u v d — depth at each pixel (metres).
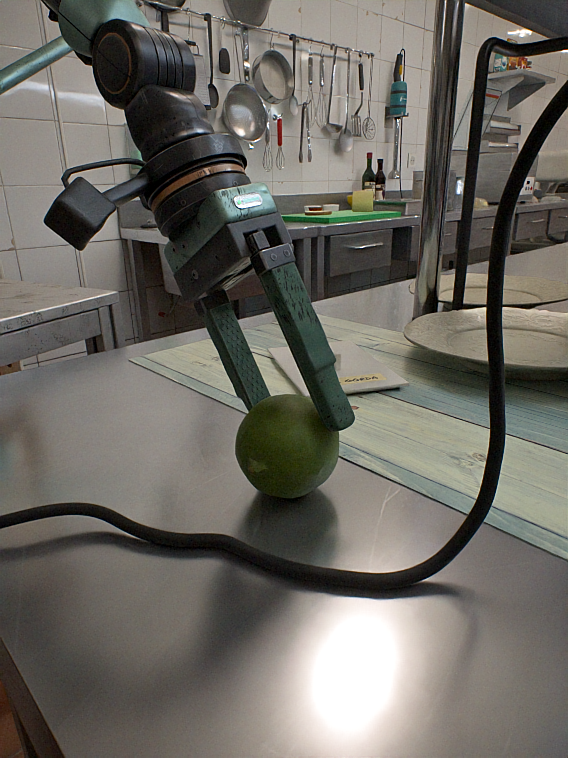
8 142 1.664
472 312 0.638
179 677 0.202
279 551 0.270
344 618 0.228
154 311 2.217
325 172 2.717
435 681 0.199
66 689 0.198
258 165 2.406
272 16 2.261
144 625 0.226
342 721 0.185
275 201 2.505
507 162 3.087
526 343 0.553
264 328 0.685
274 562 0.253
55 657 0.212
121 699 0.194
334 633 0.221
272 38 2.289
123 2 0.305
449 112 0.595
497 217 0.235
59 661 0.210
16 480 0.341
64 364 0.563
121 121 1.924
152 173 0.288
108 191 0.273
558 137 4.599
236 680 0.201
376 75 2.802
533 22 0.677
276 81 2.320
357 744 0.177
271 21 2.264
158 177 0.287
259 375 0.354
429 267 0.658
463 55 3.308
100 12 0.295
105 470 0.351
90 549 0.275
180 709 0.190
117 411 0.443
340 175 2.800
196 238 0.302
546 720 0.184
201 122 0.300
